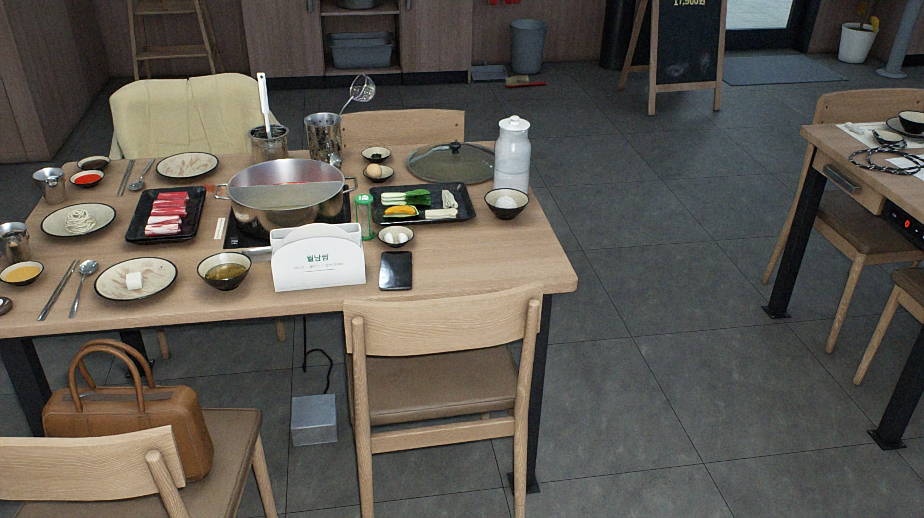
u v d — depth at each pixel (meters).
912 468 2.174
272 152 2.083
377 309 1.462
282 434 2.245
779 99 4.781
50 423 1.403
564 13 5.187
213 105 2.509
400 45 4.711
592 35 5.305
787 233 2.811
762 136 4.260
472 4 4.628
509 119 1.928
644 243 3.230
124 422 1.406
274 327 2.687
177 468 1.208
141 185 2.021
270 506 1.842
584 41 5.319
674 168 3.878
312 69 4.682
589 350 2.607
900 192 2.066
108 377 2.447
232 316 1.564
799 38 5.663
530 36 4.938
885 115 2.638
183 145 2.563
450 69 4.827
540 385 1.878
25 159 3.801
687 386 2.457
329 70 4.753
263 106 2.133
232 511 1.482
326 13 4.527
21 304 1.556
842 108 2.587
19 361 1.591
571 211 3.464
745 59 5.472
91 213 1.869
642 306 2.835
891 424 2.207
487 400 1.746
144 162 2.146
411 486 2.087
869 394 2.439
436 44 4.725
